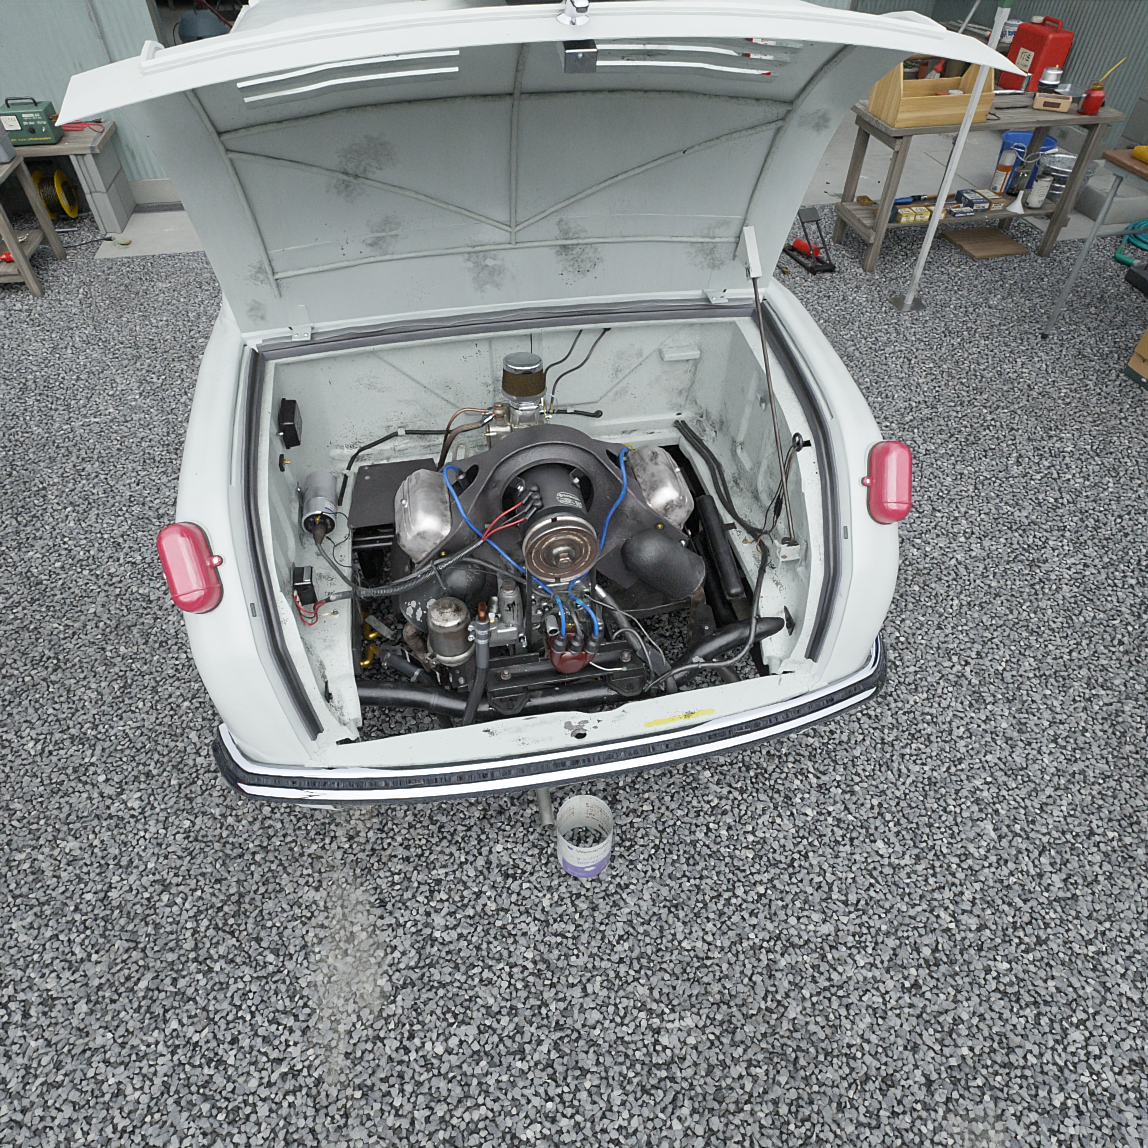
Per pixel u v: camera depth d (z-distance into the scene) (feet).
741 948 5.160
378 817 5.827
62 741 6.286
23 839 5.702
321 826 5.764
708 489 5.833
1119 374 10.145
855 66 3.721
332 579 5.136
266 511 4.369
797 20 2.638
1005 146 14.033
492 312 5.156
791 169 4.571
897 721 6.420
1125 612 7.227
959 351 10.521
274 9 5.840
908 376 10.111
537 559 4.491
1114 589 7.449
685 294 5.423
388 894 5.426
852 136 16.780
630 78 3.891
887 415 9.468
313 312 4.962
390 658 5.389
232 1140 4.447
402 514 4.784
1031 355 10.478
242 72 2.328
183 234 13.188
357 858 5.607
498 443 4.690
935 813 5.830
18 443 9.078
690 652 5.099
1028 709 6.485
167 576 4.040
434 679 5.358
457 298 5.109
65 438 9.163
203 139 3.747
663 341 5.687
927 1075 4.670
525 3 2.548
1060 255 12.623
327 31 2.430
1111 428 9.279
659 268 5.177
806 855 5.622
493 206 4.647
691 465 6.379
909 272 12.226
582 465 4.706
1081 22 15.439
